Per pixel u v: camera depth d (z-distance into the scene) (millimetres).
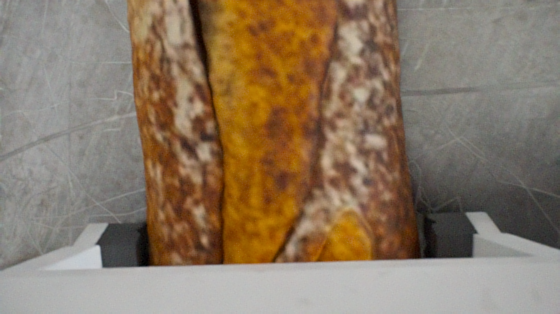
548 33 187
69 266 161
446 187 195
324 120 159
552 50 187
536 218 192
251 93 155
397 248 167
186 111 161
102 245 169
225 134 158
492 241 160
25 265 157
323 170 158
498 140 192
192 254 166
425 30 192
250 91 155
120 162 210
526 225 193
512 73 190
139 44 171
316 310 116
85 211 213
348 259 159
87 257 166
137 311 118
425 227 181
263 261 158
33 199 215
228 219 160
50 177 214
